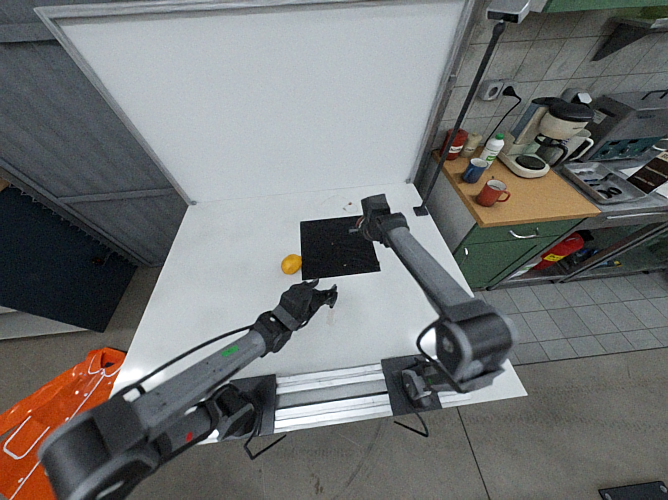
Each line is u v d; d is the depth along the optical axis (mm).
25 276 1192
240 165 1012
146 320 782
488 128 1197
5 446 1196
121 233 1541
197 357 703
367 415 602
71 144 1026
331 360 687
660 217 1061
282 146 962
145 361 701
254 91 784
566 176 1079
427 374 422
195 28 640
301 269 890
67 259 1393
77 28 613
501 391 625
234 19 635
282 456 1150
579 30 889
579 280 1704
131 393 649
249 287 848
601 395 1266
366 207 551
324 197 1153
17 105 887
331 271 880
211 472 1122
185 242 995
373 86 815
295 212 1092
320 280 858
